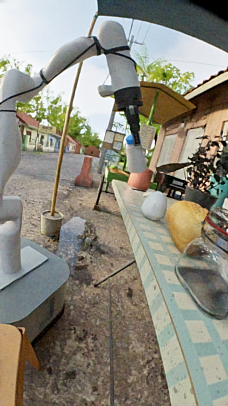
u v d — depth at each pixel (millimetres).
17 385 224
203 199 447
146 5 495
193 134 3206
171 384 90
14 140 421
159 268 200
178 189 674
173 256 238
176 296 157
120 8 601
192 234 228
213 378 75
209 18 385
